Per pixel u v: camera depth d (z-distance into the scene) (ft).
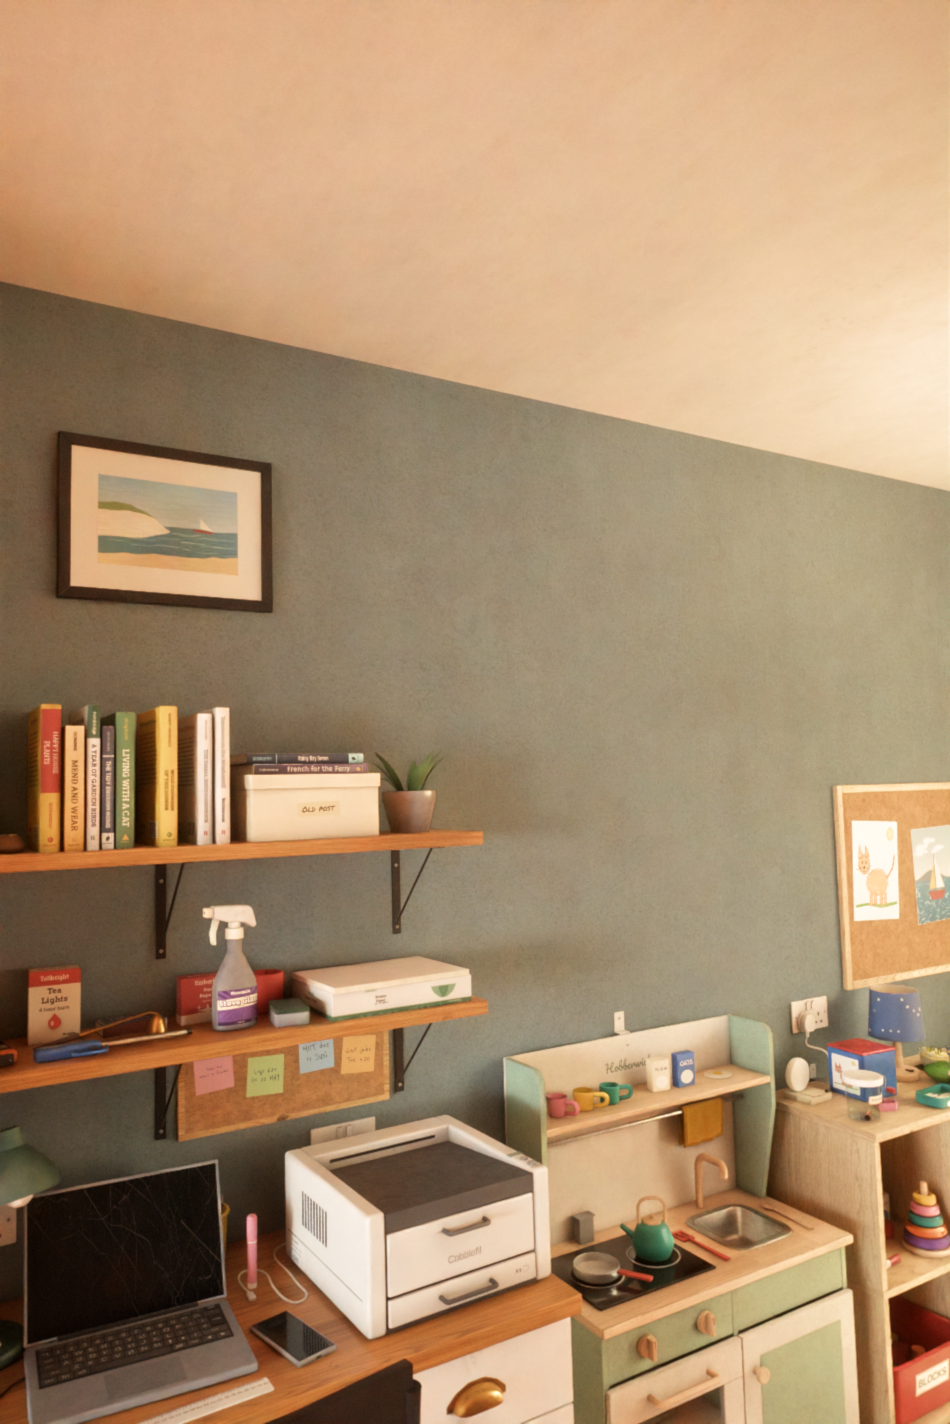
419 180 5.163
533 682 7.868
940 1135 8.450
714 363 7.505
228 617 6.625
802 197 5.399
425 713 7.339
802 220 5.621
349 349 7.112
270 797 5.898
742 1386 6.773
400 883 7.118
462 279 6.176
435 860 7.280
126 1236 5.401
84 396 6.261
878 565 10.242
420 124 4.730
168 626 6.413
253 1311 5.436
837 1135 7.950
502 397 7.944
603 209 5.465
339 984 6.073
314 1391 4.711
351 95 4.521
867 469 10.165
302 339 6.937
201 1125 6.230
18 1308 5.531
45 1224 5.267
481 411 7.827
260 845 5.769
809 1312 7.157
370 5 4.006
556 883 7.821
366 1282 5.115
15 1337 5.116
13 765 5.872
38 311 6.160
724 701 8.938
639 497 8.613
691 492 8.943
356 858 6.957
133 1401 4.588
